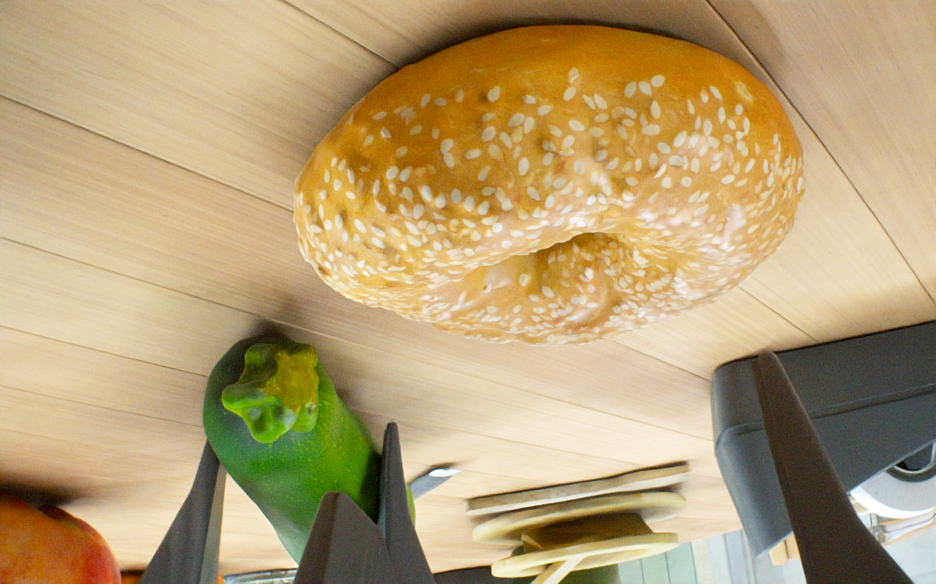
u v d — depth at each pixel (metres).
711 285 0.170
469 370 0.292
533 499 0.498
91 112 0.141
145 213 0.175
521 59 0.130
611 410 0.363
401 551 0.268
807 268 0.248
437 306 0.178
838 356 0.313
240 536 0.548
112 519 0.464
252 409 0.212
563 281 0.180
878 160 0.192
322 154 0.147
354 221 0.143
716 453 0.353
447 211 0.136
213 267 0.202
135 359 0.248
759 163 0.142
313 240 0.153
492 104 0.129
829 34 0.147
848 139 0.182
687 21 0.141
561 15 0.137
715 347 0.304
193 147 0.157
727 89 0.136
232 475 0.245
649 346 0.293
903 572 0.083
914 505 0.308
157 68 0.134
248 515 0.483
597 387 0.329
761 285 0.255
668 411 0.378
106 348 0.238
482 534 0.554
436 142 0.132
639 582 2.891
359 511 0.135
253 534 0.545
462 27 0.137
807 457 0.098
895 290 0.276
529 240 0.142
